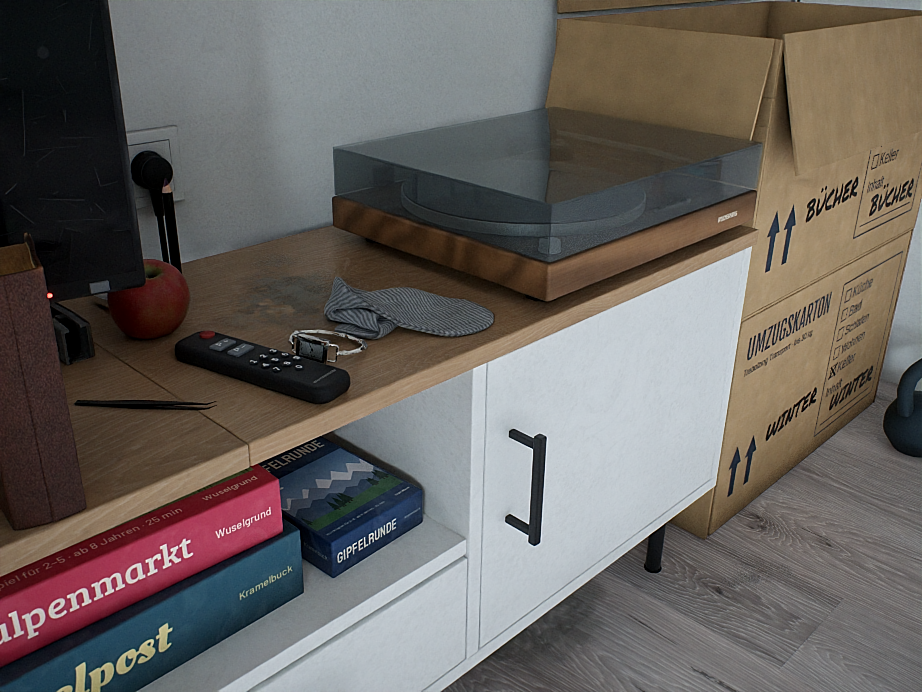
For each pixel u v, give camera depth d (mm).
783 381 1442
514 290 893
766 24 1757
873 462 1623
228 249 1078
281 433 669
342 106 1135
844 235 1442
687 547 1391
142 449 641
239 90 1026
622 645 1198
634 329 999
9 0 577
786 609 1266
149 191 961
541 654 1181
